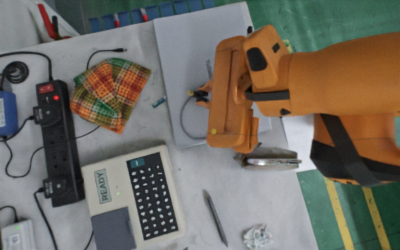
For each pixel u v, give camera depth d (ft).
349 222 3.836
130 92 1.595
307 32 4.338
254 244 1.474
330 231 3.811
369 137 0.785
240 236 1.499
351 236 3.804
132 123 1.600
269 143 1.592
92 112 1.513
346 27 4.364
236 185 1.547
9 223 1.491
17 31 2.363
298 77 0.742
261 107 0.884
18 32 2.374
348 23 4.377
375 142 0.774
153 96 1.630
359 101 0.643
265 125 1.495
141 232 1.325
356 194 3.906
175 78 1.534
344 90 0.649
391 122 0.805
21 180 1.532
